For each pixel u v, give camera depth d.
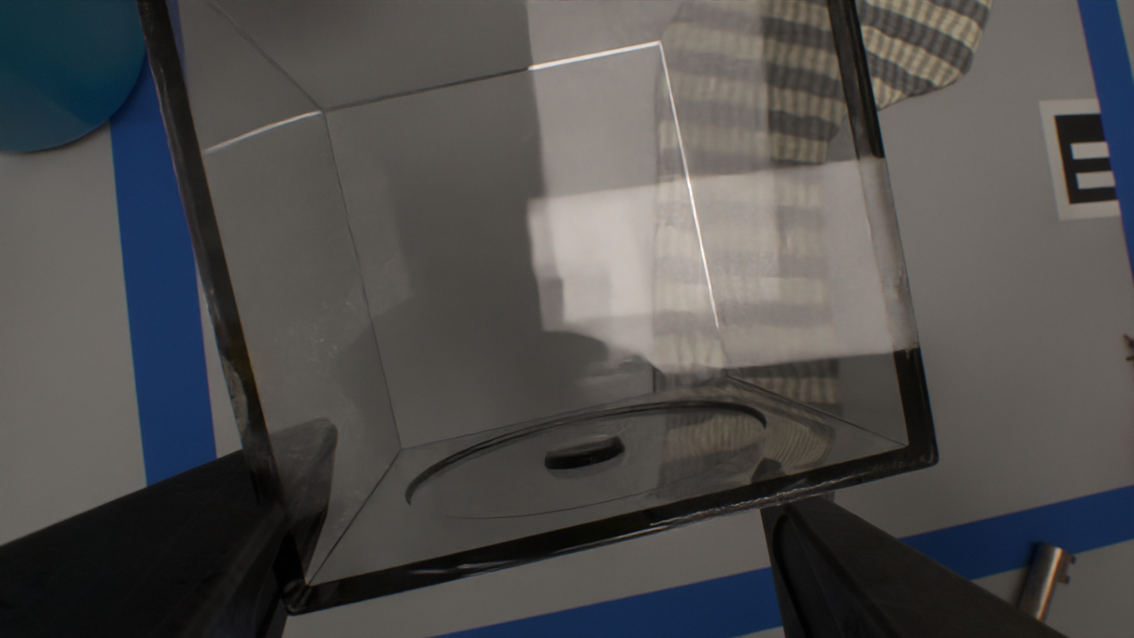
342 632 0.221
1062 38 0.288
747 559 0.246
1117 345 0.281
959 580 0.082
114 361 0.215
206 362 0.220
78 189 0.217
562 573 0.234
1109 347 0.280
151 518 0.071
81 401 0.212
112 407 0.214
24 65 0.170
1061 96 0.286
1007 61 0.282
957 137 0.275
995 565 0.263
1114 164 0.287
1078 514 0.271
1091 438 0.275
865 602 0.076
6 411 0.208
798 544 0.094
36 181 0.215
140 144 0.221
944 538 0.260
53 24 0.169
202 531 0.070
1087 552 0.271
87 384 0.213
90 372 0.213
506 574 0.231
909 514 0.258
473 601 0.229
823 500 0.100
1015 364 0.271
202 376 0.219
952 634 0.071
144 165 0.220
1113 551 0.273
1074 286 0.279
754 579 0.246
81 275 0.215
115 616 0.056
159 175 0.221
